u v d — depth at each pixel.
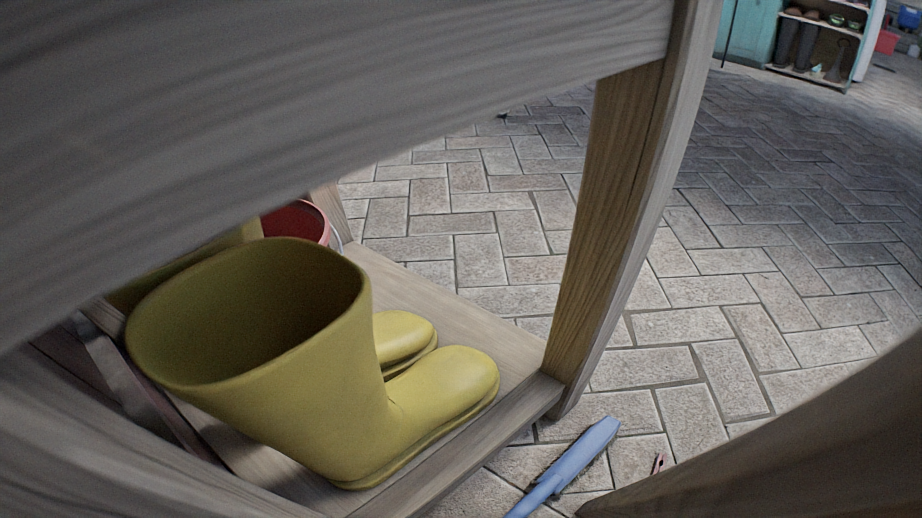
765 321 0.827
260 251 0.298
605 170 0.324
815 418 0.086
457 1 0.116
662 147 0.282
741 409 0.684
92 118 0.074
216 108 0.092
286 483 0.494
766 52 2.110
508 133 1.510
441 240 1.073
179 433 0.477
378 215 1.167
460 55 0.131
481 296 0.928
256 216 0.118
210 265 0.283
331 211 0.771
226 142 0.099
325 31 0.097
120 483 0.118
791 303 0.857
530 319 0.876
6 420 0.082
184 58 0.079
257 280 0.313
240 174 0.107
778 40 2.041
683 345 0.805
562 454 0.648
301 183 0.122
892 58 3.219
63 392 0.129
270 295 0.328
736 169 1.288
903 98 2.060
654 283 0.930
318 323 0.363
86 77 0.068
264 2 0.082
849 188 1.205
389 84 0.121
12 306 0.081
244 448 0.532
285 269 0.317
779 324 0.821
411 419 0.455
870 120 1.684
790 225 1.062
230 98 0.093
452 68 0.132
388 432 0.419
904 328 0.768
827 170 1.290
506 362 0.623
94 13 0.061
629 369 0.770
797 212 1.110
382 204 1.205
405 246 1.063
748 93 1.864
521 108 1.686
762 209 1.120
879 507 0.110
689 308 0.876
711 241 1.026
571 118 1.599
